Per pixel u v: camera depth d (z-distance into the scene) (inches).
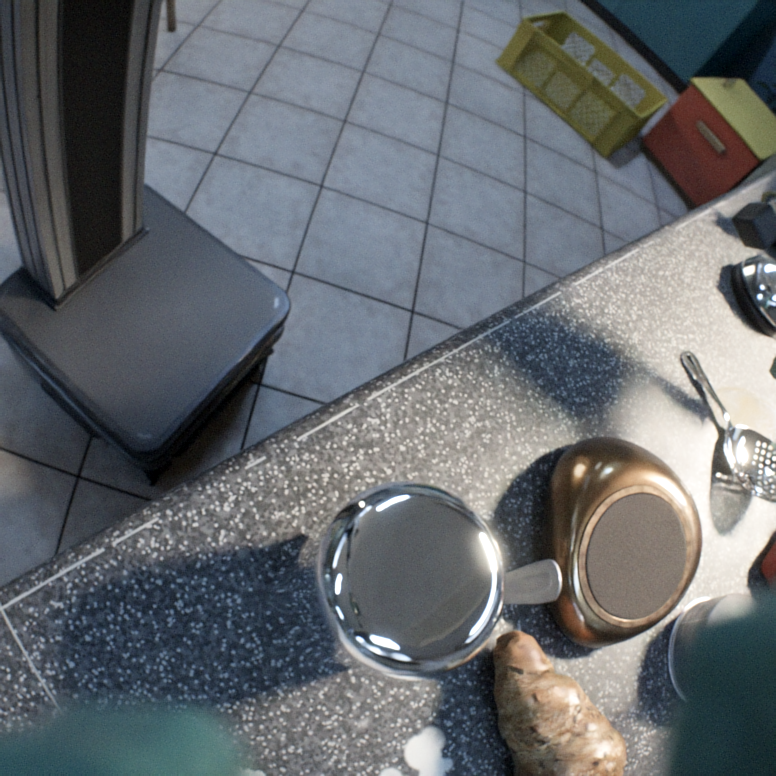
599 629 11.73
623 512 12.16
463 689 11.18
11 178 26.72
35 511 39.31
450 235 63.82
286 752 9.59
